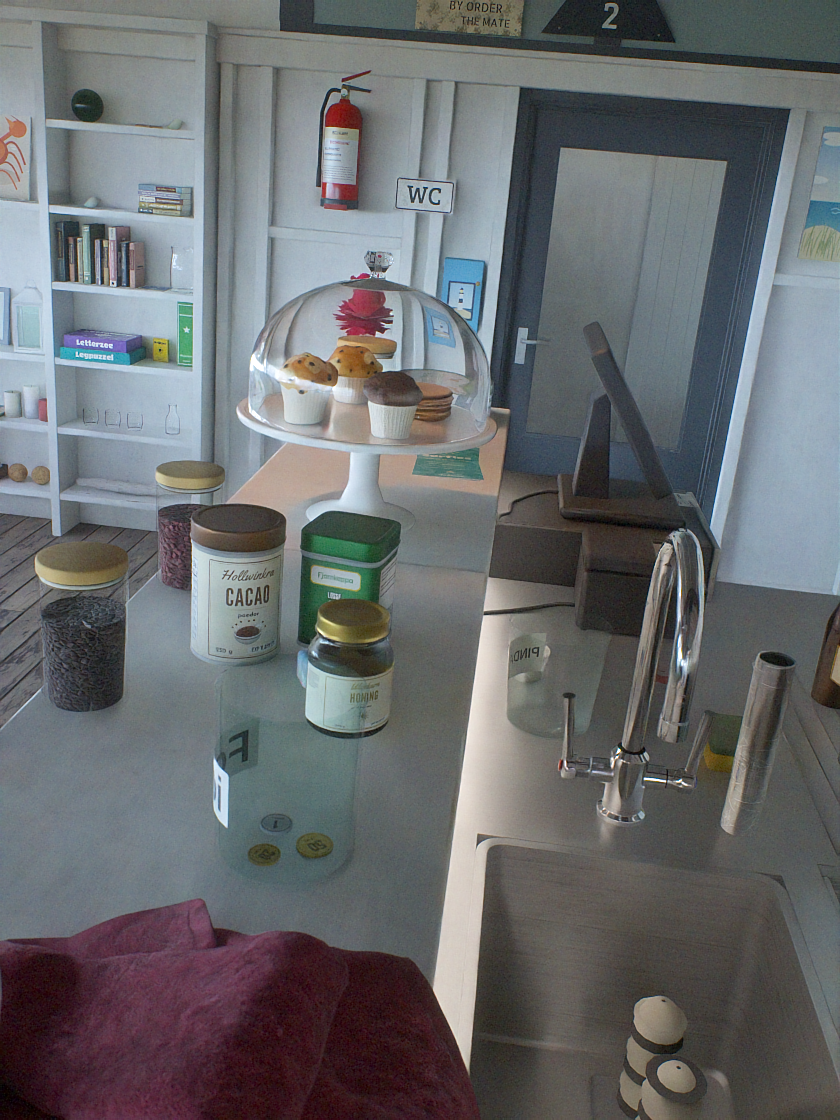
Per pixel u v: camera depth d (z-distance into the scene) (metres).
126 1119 0.441
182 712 0.849
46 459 4.761
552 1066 1.134
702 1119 1.085
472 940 0.937
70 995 0.521
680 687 0.875
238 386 4.538
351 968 0.567
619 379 1.663
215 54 4.018
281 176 4.220
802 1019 0.921
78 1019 0.506
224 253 4.287
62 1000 0.518
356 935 0.618
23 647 3.600
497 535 1.776
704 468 4.449
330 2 3.969
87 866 0.657
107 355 4.334
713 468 4.401
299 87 4.098
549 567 1.784
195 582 0.925
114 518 4.821
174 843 0.686
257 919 0.624
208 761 0.783
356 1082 0.510
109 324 4.512
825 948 0.966
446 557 1.250
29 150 4.264
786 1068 0.948
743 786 1.107
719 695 1.445
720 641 1.624
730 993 1.108
